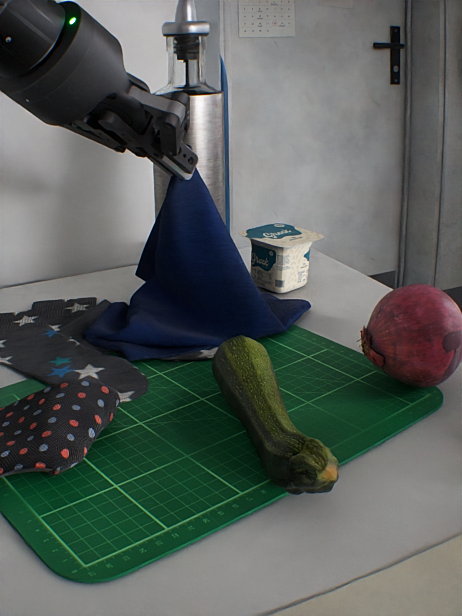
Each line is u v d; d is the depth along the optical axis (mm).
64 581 335
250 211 2513
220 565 349
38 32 404
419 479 412
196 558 354
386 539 363
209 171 623
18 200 746
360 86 2536
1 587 327
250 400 444
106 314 609
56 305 666
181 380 527
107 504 391
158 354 556
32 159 737
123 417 479
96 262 810
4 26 388
